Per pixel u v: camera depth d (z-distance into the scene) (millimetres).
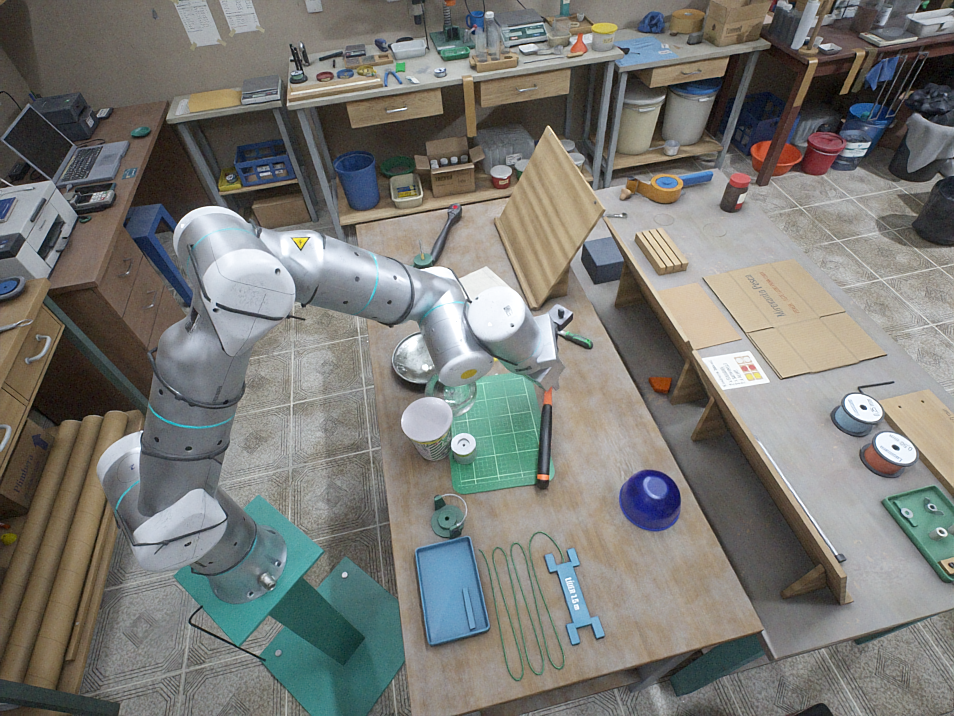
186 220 644
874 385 1250
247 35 2639
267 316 603
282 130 2768
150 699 1606
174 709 1586
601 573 953
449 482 1089
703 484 1116
